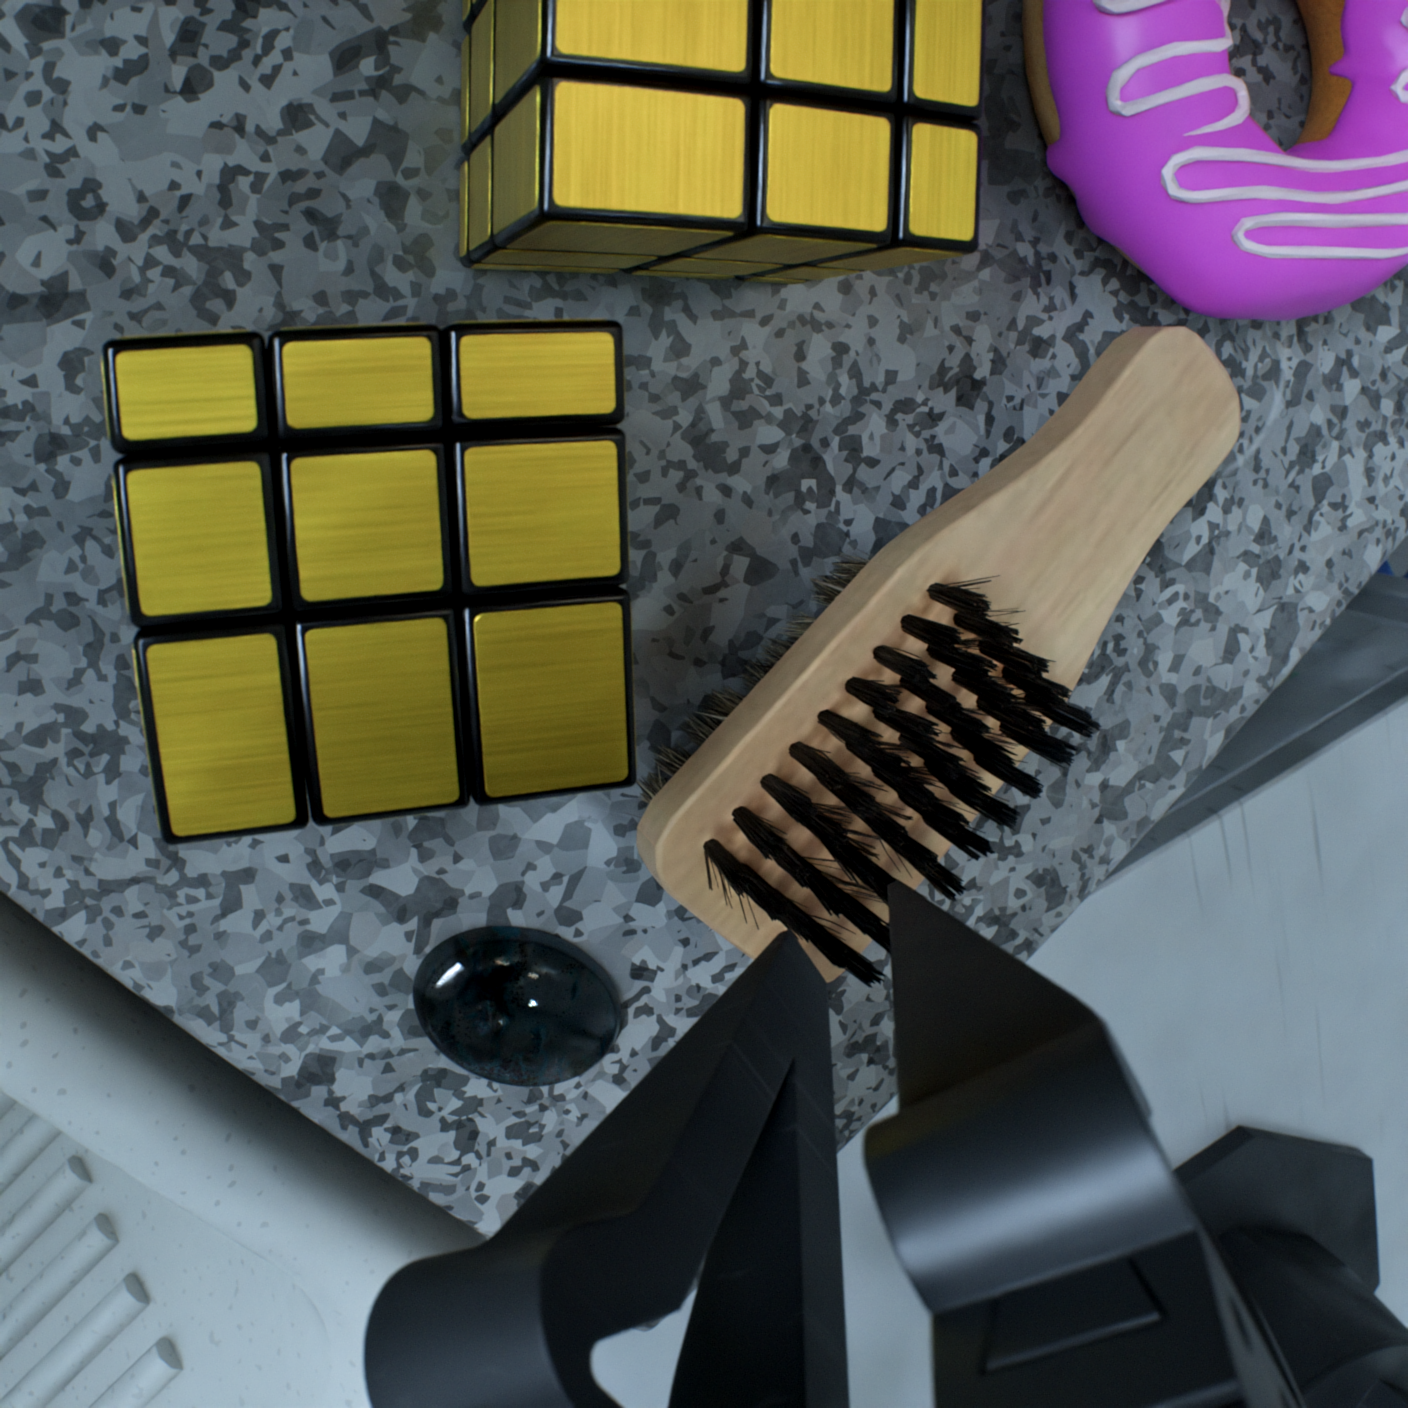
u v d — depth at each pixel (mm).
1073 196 215
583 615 143
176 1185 201
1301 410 246
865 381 209
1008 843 246
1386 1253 510
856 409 210
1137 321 226
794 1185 131
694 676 212
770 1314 123
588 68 127
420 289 180
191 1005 194
